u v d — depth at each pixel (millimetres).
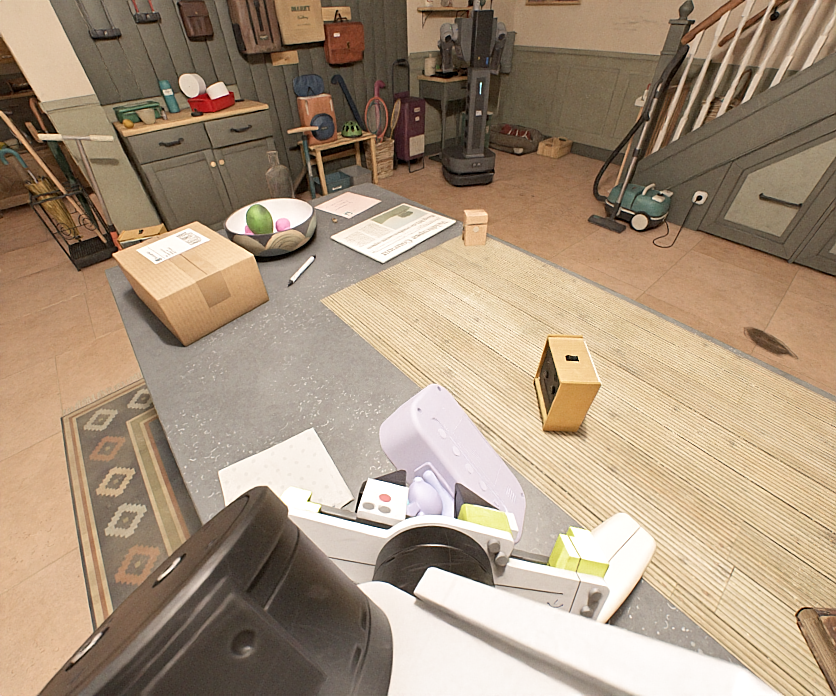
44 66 1830
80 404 1558
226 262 666
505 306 729
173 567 73
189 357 642
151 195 2460
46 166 2094
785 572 375
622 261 2341
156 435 1431
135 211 2456
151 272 649
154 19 2045
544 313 711
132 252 708
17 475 1309
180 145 2206
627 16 3118
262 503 72
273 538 68
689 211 2512
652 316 700
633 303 732
